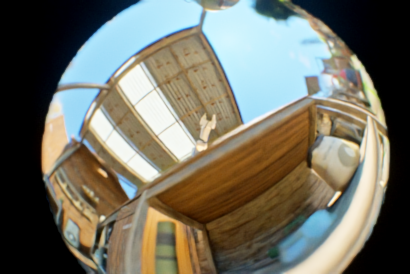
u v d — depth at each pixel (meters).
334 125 0.551
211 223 0.739
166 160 2.271
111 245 0.214
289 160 0.634
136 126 1.550
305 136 0.570
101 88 0.544
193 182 0.482
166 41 0.681
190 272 0.368
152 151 2.003
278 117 0.378
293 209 0.534
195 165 0.391
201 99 1.634
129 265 0.087
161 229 0.268
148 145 1.877
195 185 0.495
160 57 0.959
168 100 1.526
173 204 0.529
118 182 1.829
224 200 0.629
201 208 0.612
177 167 0.418
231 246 0.545
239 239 0.569
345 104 0.140
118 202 1.602
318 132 0.711
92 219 0.606
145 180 2.293
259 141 0.468
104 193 1.297
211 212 0.670
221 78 1.518
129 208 0.490
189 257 0.498
